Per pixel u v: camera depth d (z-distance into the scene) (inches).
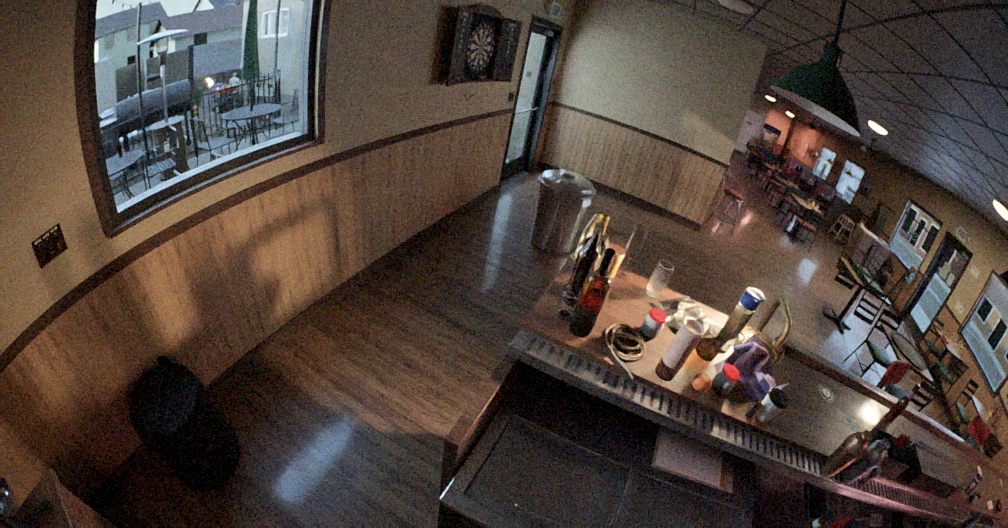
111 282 35.36
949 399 97.61
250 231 62.88
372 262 108.48
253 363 74.89
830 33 64.52
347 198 86.98
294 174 67.73
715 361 44.14
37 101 11.77
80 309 29.67
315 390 75.08
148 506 39.01
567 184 122.96
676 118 167.31
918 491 25.25
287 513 51.72
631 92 170.93
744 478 38.51
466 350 94.52
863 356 126.37
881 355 97.84
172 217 44.47
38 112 12.77
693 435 35.70
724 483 37.74
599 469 39.09
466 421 33.94
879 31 40.46
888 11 29.61
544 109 185.11
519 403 44.47
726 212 192.38
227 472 51.63
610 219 177.01
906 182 191.98
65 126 18.78
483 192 162.02
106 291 34.62
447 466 35.19
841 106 20.48
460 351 93.87
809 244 239.65
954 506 20.11
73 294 27.78
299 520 51.48
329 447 65.33
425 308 104.02
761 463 33.21
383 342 91.00
